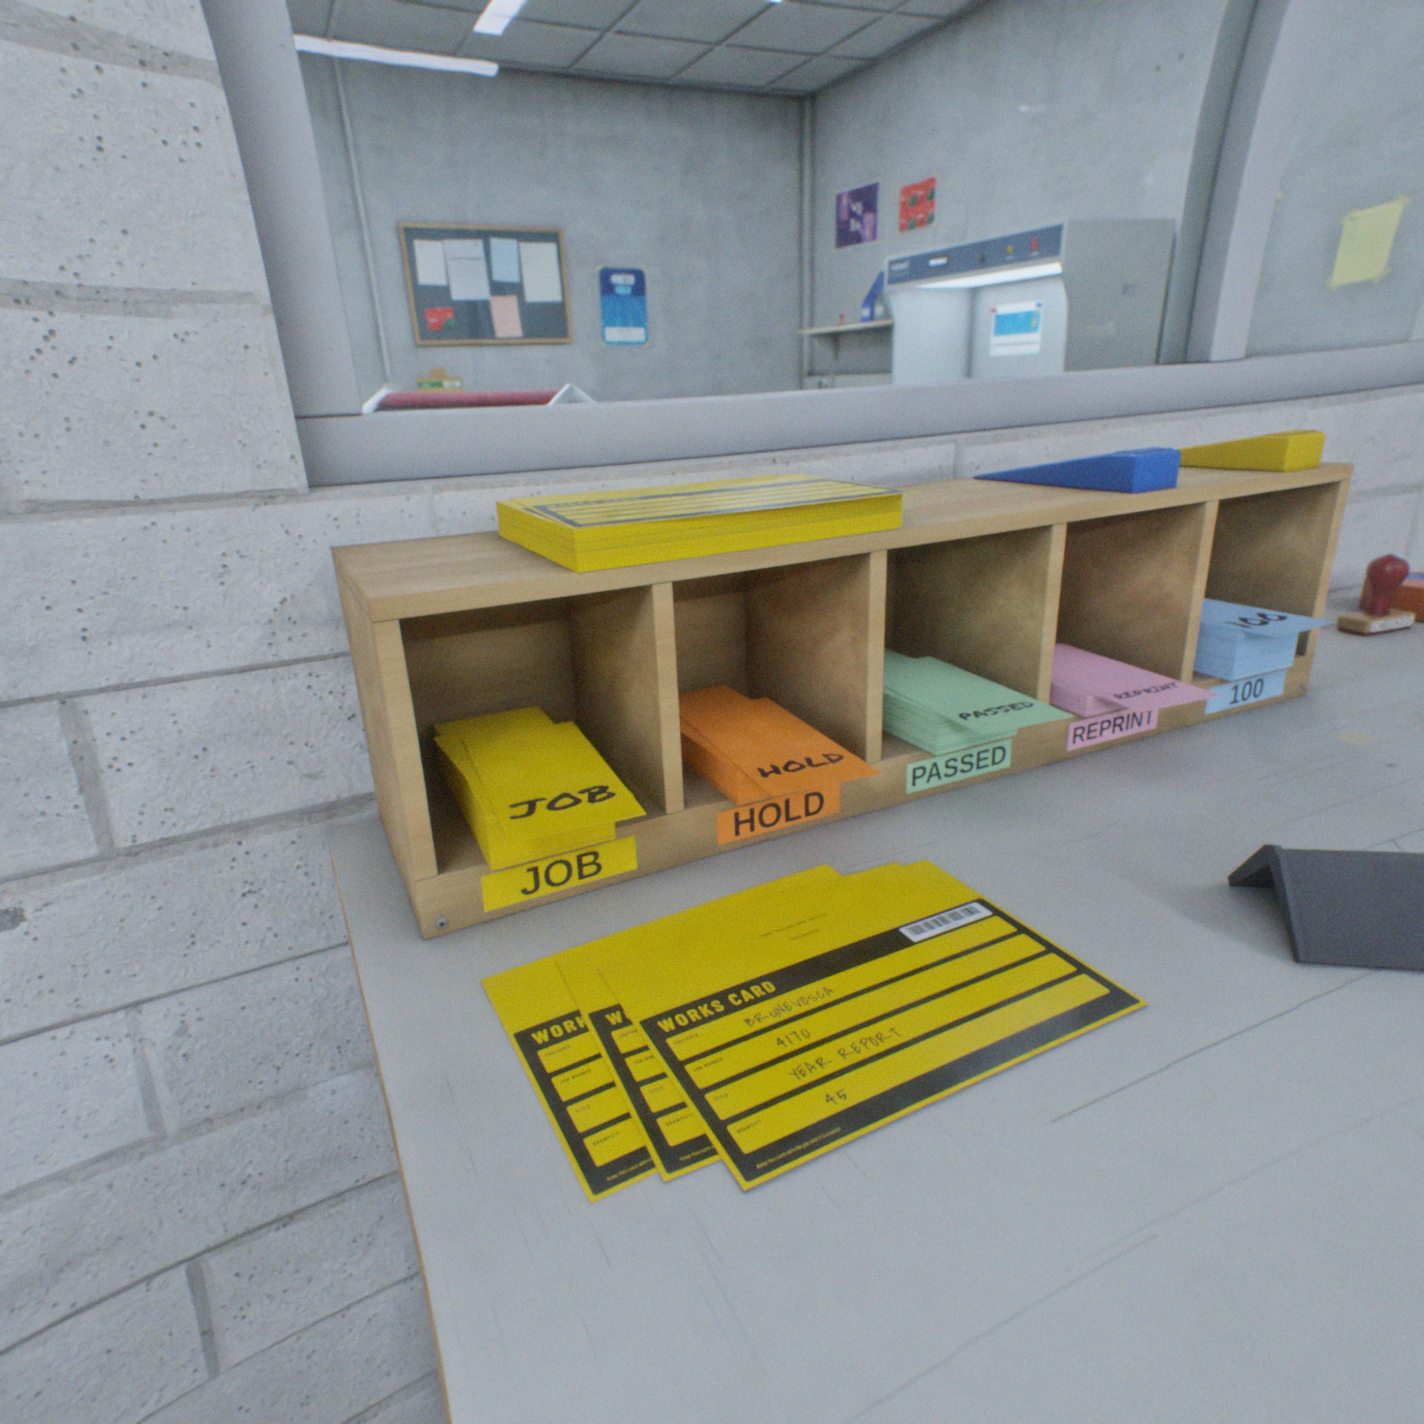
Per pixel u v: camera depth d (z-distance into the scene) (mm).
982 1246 315
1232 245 921
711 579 693
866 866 547
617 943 482
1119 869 535
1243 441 719
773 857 561
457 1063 407
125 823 596
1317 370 1027
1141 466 634
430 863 484
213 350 545
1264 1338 291
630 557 484
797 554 529
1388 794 612
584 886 530
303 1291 753
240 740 611
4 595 537
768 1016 422
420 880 485
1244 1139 354
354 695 634
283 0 551
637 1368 283
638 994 441
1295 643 743
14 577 536
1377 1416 278
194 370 544
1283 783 631
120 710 577
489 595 457
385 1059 412
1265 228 933
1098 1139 354
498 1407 276
